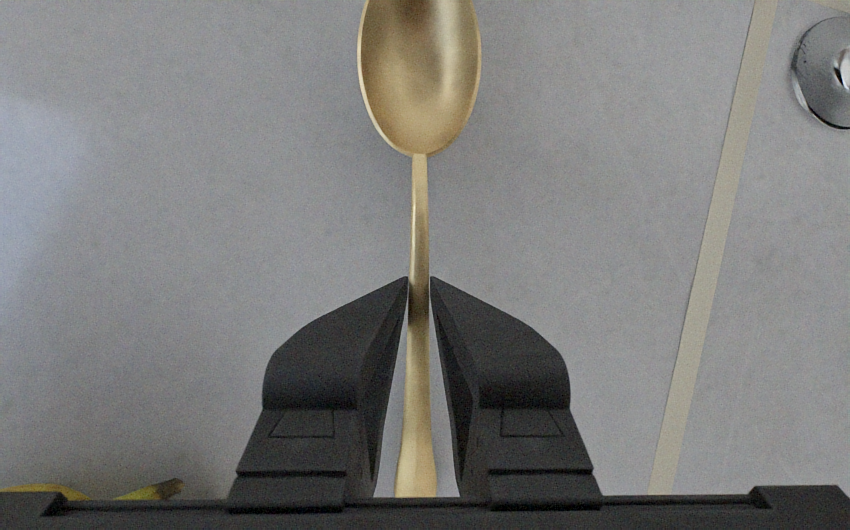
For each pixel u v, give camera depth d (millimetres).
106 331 147
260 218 154
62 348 146
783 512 57
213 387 151
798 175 177
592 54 169
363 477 81
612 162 169
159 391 149
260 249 153
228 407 151
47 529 53
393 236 159
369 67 146
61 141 147
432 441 159
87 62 148
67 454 145
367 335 84
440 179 161
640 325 169
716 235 173
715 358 172
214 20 153
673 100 172
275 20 156
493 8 165
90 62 149
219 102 153
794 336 176
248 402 152
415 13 154
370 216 158
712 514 57
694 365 170
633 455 167
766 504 59
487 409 71
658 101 171
